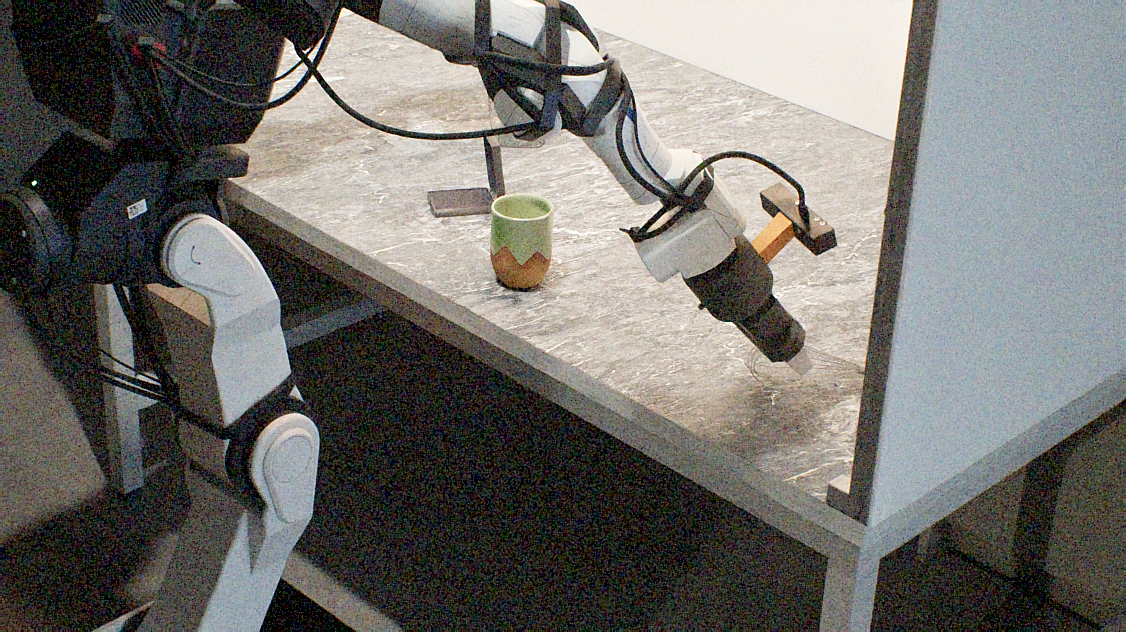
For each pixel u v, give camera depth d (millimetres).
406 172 2839
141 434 3616
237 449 2406
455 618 3150
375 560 3285
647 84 3192
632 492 3501
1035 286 2127
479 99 3106
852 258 2637
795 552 3351
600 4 3400
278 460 2423
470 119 3029
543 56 1962
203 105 2121
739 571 3295
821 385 2324
